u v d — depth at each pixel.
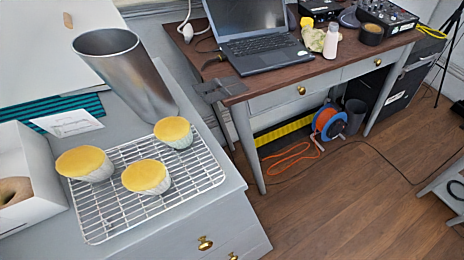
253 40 0.741
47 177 0.327
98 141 0.399
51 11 0.342
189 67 0.954
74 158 0.305
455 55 1.871
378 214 1.303
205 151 0.416
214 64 0.667
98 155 0.319
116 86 0.347
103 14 0.379
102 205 0.337
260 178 1.095
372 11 0.927
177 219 0.340
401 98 1.630
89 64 0.314
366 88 1.488
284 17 0.772
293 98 0.800
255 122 1.452
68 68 0.402
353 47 0.835
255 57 0.689
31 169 0.308
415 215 1.331
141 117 0.417
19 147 0.371
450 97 2.062
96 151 0.321
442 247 1.239
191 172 0.388
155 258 0.406
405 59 1.096
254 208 1.225
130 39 0.358
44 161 0.343
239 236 0.609
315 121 1.421
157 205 0.348
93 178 0.324
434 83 2.115
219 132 1.318
